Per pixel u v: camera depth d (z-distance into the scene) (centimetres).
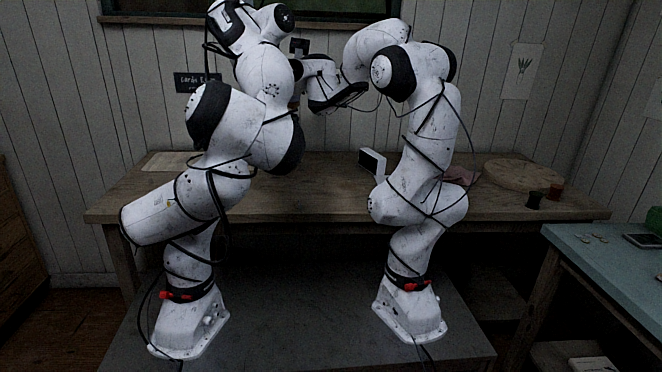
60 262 186.9
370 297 105.9
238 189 61.2
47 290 191.1
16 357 153.7
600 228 119.2
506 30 148.9
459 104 74.4
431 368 88.6
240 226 119.4
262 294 105.6
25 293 168.6
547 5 145.5
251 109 57.9
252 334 92.3
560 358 137.7
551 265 120.8
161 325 85.5
